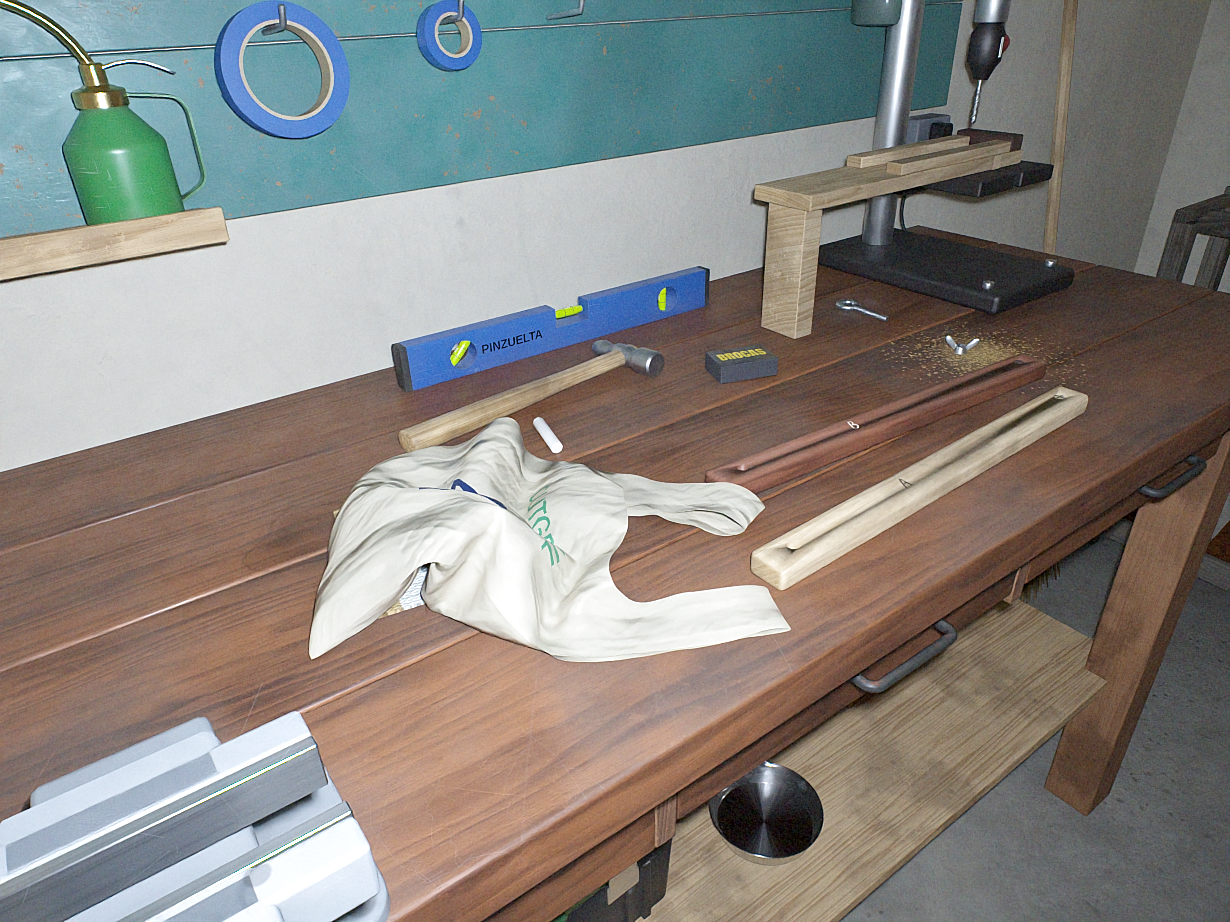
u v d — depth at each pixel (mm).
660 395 905
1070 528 729
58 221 734
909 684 1346
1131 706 1330
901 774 1195
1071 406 811
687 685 530
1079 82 1629
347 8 803
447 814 452
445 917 423
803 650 554
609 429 839
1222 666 1762
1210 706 1668
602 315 1049
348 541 589
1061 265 1266
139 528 706
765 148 1216
